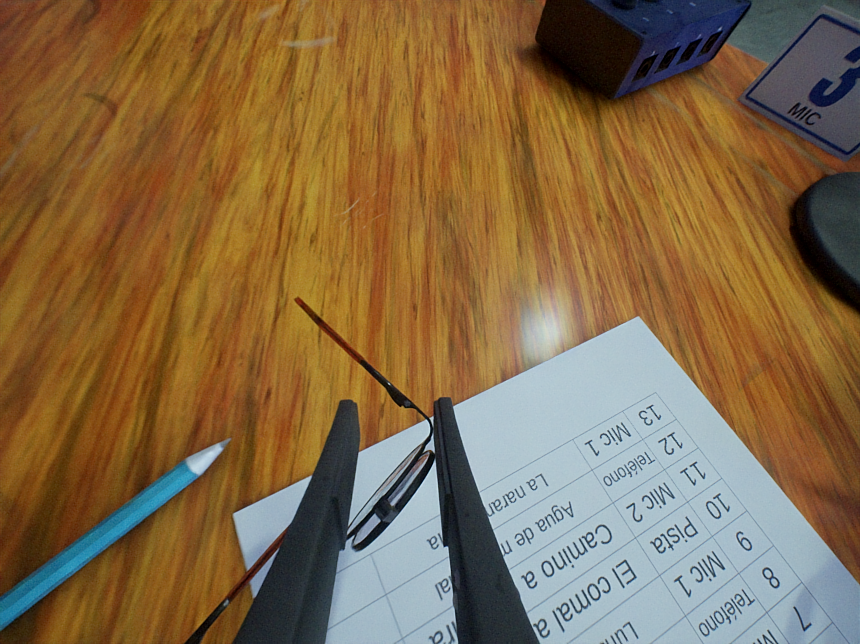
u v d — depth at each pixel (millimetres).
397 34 306
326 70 277
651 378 182
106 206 206
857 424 180
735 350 193
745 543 152
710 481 162
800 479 166
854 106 259
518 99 278
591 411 172
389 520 78
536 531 148
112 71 259
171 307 182
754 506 159
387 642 130
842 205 226
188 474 142
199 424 158
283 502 147
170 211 208
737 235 231
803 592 145
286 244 204
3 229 195
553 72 297
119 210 206
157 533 140
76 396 160
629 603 140
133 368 167
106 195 210
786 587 146
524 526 149
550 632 134
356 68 281
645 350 189
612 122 273
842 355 197
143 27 285
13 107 236
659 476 161
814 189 238
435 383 174
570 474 159
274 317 183
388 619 133
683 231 229
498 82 285
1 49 261
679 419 174
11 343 168
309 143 241
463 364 179
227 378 168
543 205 230
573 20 272
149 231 201
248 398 165
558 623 135
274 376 170
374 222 215
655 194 242
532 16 335
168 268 192
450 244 211
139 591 132
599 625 136
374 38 301
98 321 176
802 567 149
